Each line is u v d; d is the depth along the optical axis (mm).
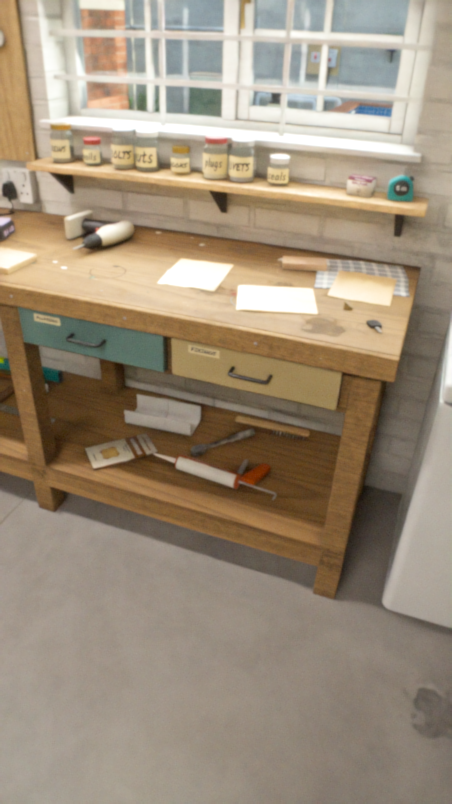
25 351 1735
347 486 1564
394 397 2034
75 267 1678
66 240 1877
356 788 1362
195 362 1501
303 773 1389
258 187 1688
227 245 1872
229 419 2241
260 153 1762
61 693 1542
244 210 1874
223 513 1818
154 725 1479
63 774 1371
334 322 1416
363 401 1411
